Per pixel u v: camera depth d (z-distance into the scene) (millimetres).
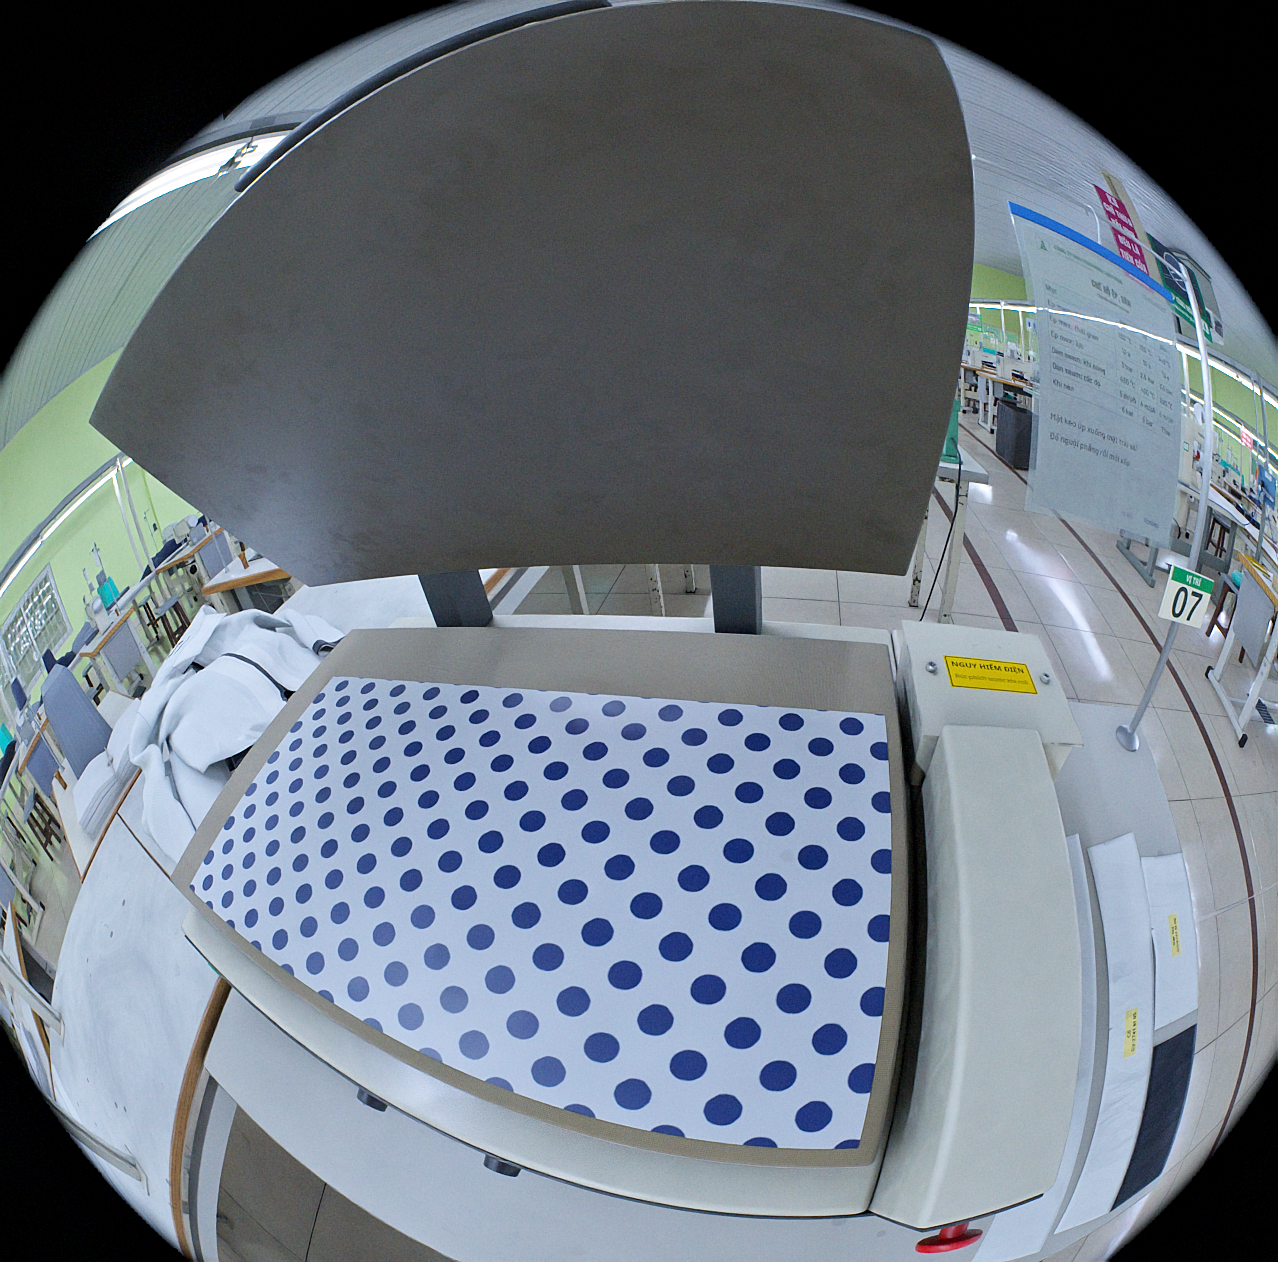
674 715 393
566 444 270
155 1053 251
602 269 152
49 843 1416
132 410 163
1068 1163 137
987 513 2721
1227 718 1124
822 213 107
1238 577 1127
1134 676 1483
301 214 87
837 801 315
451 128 68
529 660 472
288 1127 255
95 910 406
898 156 67
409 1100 228
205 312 119
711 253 139
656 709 400
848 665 409
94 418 141
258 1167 526
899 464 237
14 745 1225
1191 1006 173
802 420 225
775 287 150
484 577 977
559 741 389
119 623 2087
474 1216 221
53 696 539
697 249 138
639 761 364
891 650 496
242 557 1527
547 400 235
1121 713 504
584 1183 189
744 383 209
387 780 379
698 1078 201
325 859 324
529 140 82
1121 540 2429
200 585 3587
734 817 319
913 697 378
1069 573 2121
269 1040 335
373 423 249
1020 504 2848
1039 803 241
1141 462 266
